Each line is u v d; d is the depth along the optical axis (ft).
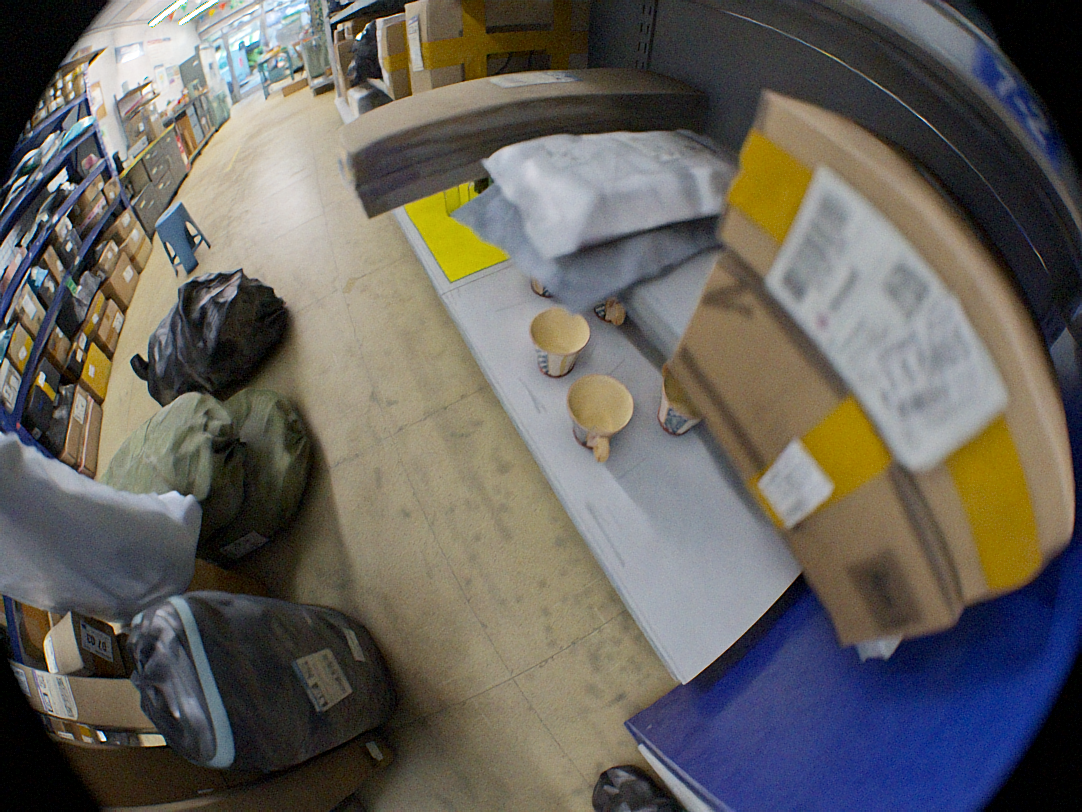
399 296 3.663
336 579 2.388
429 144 1.199
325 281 3.811
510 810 1.619
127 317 3.841
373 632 2.233
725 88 1.564
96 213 2.379
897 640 0.611
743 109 1.565
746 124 1.619
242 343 2.665
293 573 2.366
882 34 0.336
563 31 1.699
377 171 1.175
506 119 1.266
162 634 0.621
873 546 0.497
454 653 2.214
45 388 1.352
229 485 1.888
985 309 0.206
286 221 4.543
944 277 0.260
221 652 0.788
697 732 1.291
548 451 2.325
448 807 1.595
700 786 0.846
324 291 3.732
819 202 0.399
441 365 3.272
